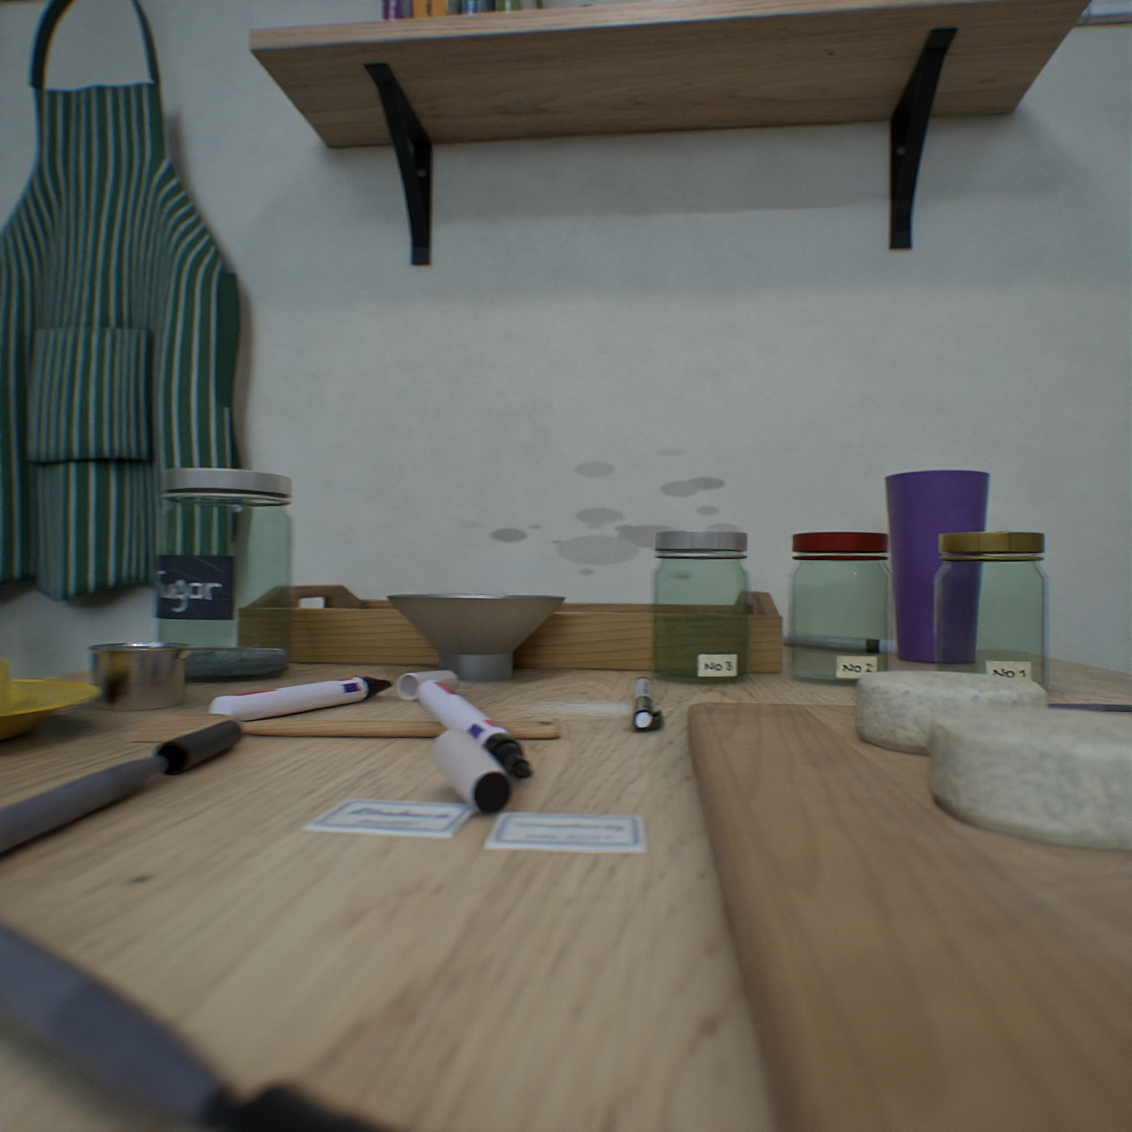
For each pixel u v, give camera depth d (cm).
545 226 103.3
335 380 106.0
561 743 37.4
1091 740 17.8
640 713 40.1
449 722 35.6
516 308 103.5
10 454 105.0
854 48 85.2
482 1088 12.1
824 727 31.7
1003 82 90.7
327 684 46.6
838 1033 10.2
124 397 102.2
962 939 13.0
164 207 102.7
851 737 29.7
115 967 15.6
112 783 26.1
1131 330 95.1
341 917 18.1
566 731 40.4
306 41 85.9
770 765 25.0
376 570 104.8
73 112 105.3
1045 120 96.7
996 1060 9.7
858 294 98.7
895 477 78.6
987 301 97.0
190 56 109.3
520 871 21.0
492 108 96.9
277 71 90.3
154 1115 11.4
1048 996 11.2
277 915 18.1
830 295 99.1
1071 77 96.5
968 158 97.6
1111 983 11.6
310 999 14.6
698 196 101.2
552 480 102.5
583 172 102.9
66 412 100.4
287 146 107.5
